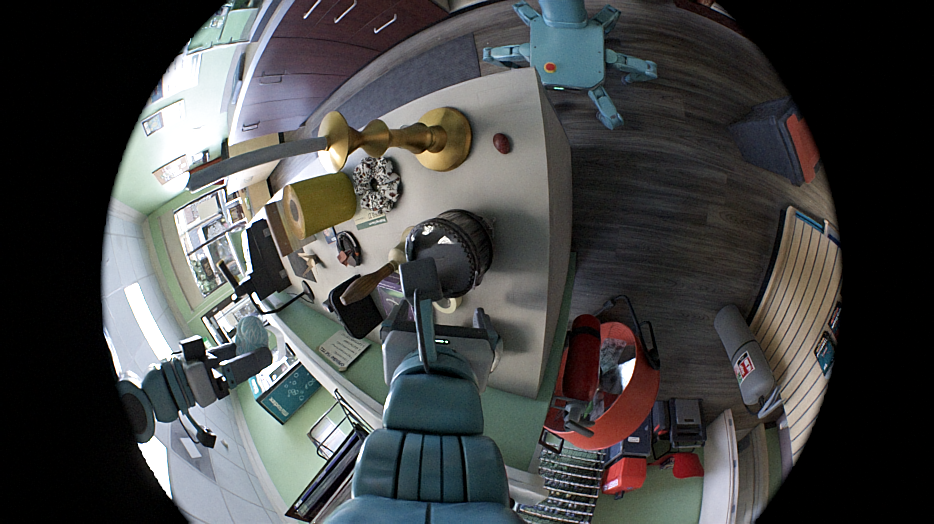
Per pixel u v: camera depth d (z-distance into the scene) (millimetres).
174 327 1048
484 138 221
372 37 609
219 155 1232
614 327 941
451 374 142
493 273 312
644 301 1010
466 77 835
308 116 1401
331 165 133
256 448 1418
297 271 763
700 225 667
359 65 863
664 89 453
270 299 1007
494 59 590
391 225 358
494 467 72
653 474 1027
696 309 839
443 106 217
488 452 81
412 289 126
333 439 1845
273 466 1291
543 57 490
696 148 514
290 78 636
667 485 847
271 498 853
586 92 536
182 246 1297
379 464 65
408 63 877
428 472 66
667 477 918
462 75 835
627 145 705
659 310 979
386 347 164
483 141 223
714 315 774
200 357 106
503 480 67
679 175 632
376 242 400
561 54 455
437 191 285
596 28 324
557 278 411
